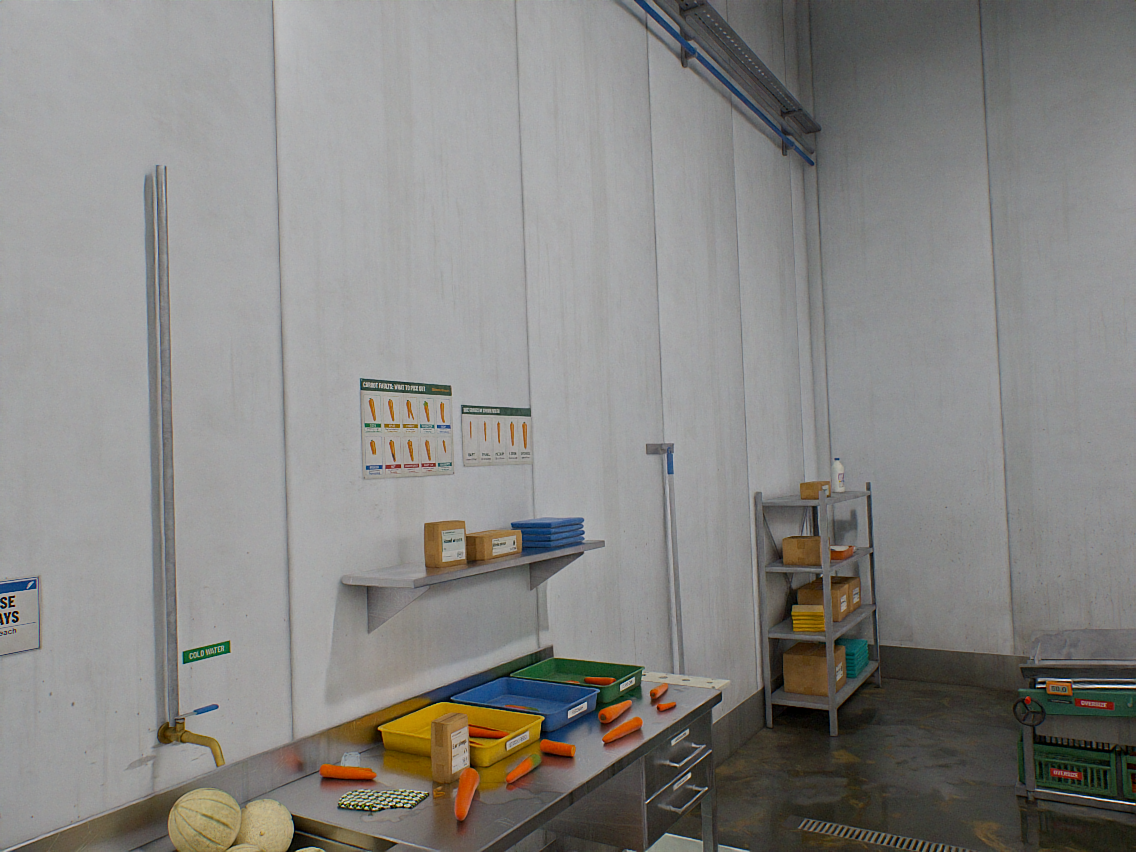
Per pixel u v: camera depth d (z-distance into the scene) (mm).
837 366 6507
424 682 2720
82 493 1840
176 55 2083
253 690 2180
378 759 2390
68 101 1856
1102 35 5629
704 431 4738
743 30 5619
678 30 4706
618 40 4087
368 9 2655
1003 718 5293
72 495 1822
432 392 2818
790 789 4314
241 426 2189
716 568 4786
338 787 2193
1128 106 5551
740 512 5143
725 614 4865
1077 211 5695
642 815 2468
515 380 3227
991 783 4293
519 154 3324
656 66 4438
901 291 6270
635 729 2549
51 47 1831
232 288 2186
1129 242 5543
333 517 2434
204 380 2105
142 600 1942
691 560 4505
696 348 4700
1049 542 5766
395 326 2688
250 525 2197
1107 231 5606
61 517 1801
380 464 2599
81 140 1876
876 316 6361
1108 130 5607
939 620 6120
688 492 4515
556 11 3613
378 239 2643
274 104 2329
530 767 2246
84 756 1816
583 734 2539
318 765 2318
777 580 5653
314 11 2467
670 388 4390
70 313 1837
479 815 1986
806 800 4171
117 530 1901
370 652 2529
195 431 2077
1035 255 5822
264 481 2240
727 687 4837
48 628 1768
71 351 1835
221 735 2096
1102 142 5624
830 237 6542
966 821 3873
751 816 4012
